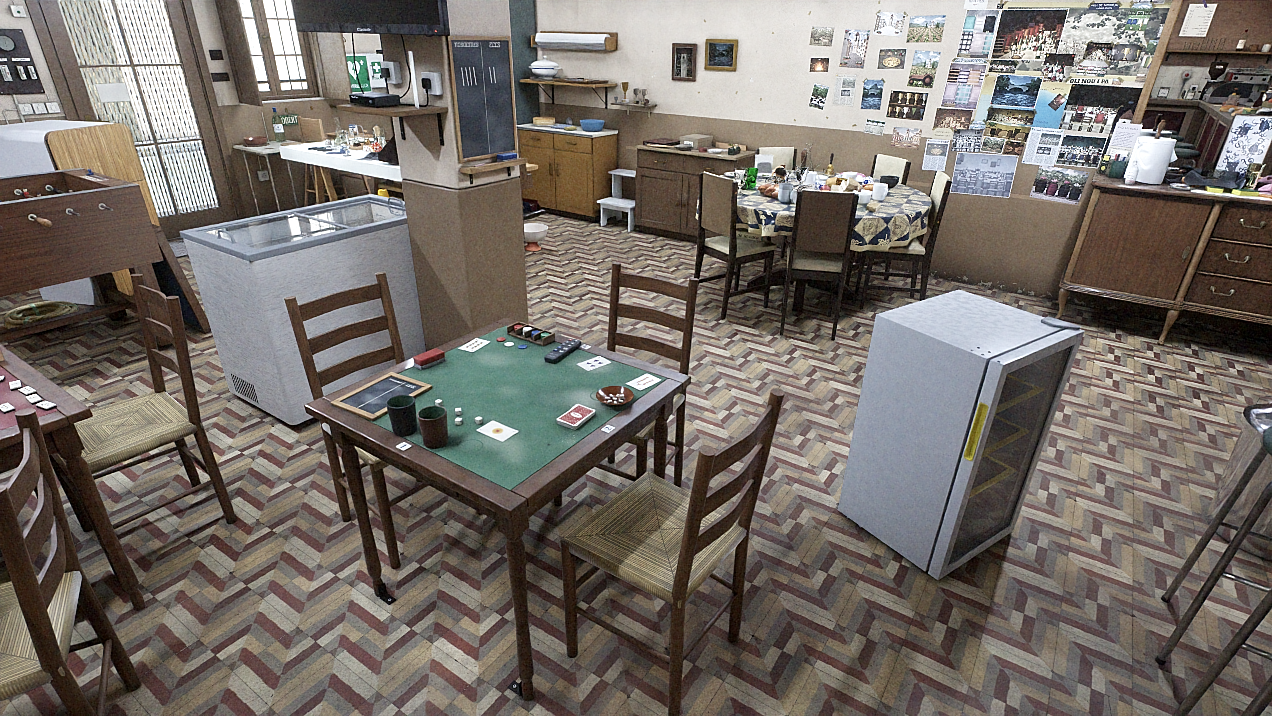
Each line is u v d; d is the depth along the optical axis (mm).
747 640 2060
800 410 3336
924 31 4687
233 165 6034
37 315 4132
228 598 2171
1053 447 3076
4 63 4615
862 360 3869
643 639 2055
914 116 4922
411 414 1700
